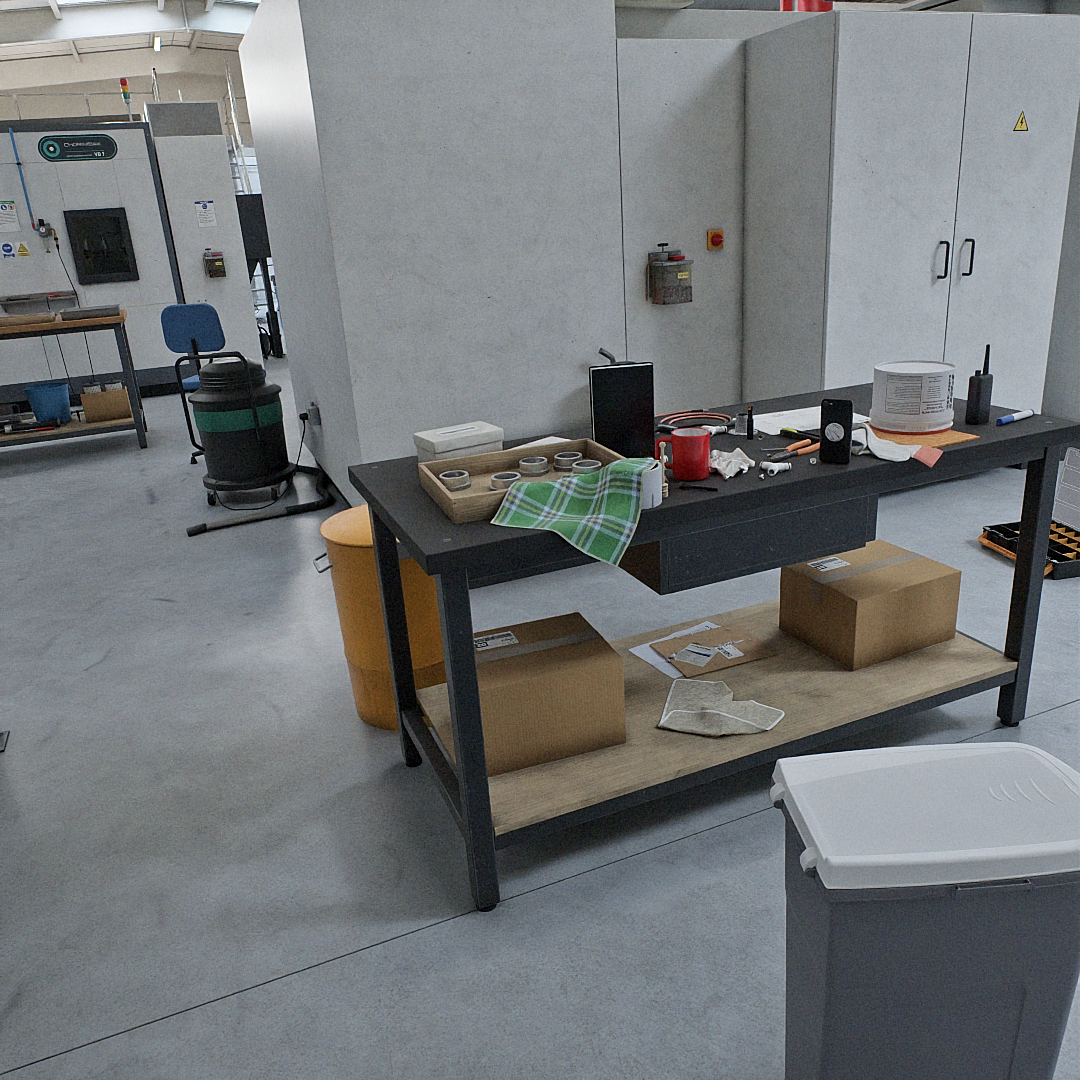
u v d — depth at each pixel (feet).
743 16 15.578
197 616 11.273
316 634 10.550
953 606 7.919
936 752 4.262
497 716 6.375
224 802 7.541
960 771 4.125
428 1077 4.995
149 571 12.914
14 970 5.926
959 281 12.740
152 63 68.564
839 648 7.714
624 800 6.354
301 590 11.866
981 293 12.962
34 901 6.542
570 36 11.579
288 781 7.770
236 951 5.964
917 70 11.463
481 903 6.106
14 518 15.897
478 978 5.625
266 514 14.838
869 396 8.284
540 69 11.555
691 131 12.599
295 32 10.785
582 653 6.684
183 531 14.571
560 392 12.992
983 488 14.038
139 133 24.908
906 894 3.588
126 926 6.245
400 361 11.961
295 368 16.853
